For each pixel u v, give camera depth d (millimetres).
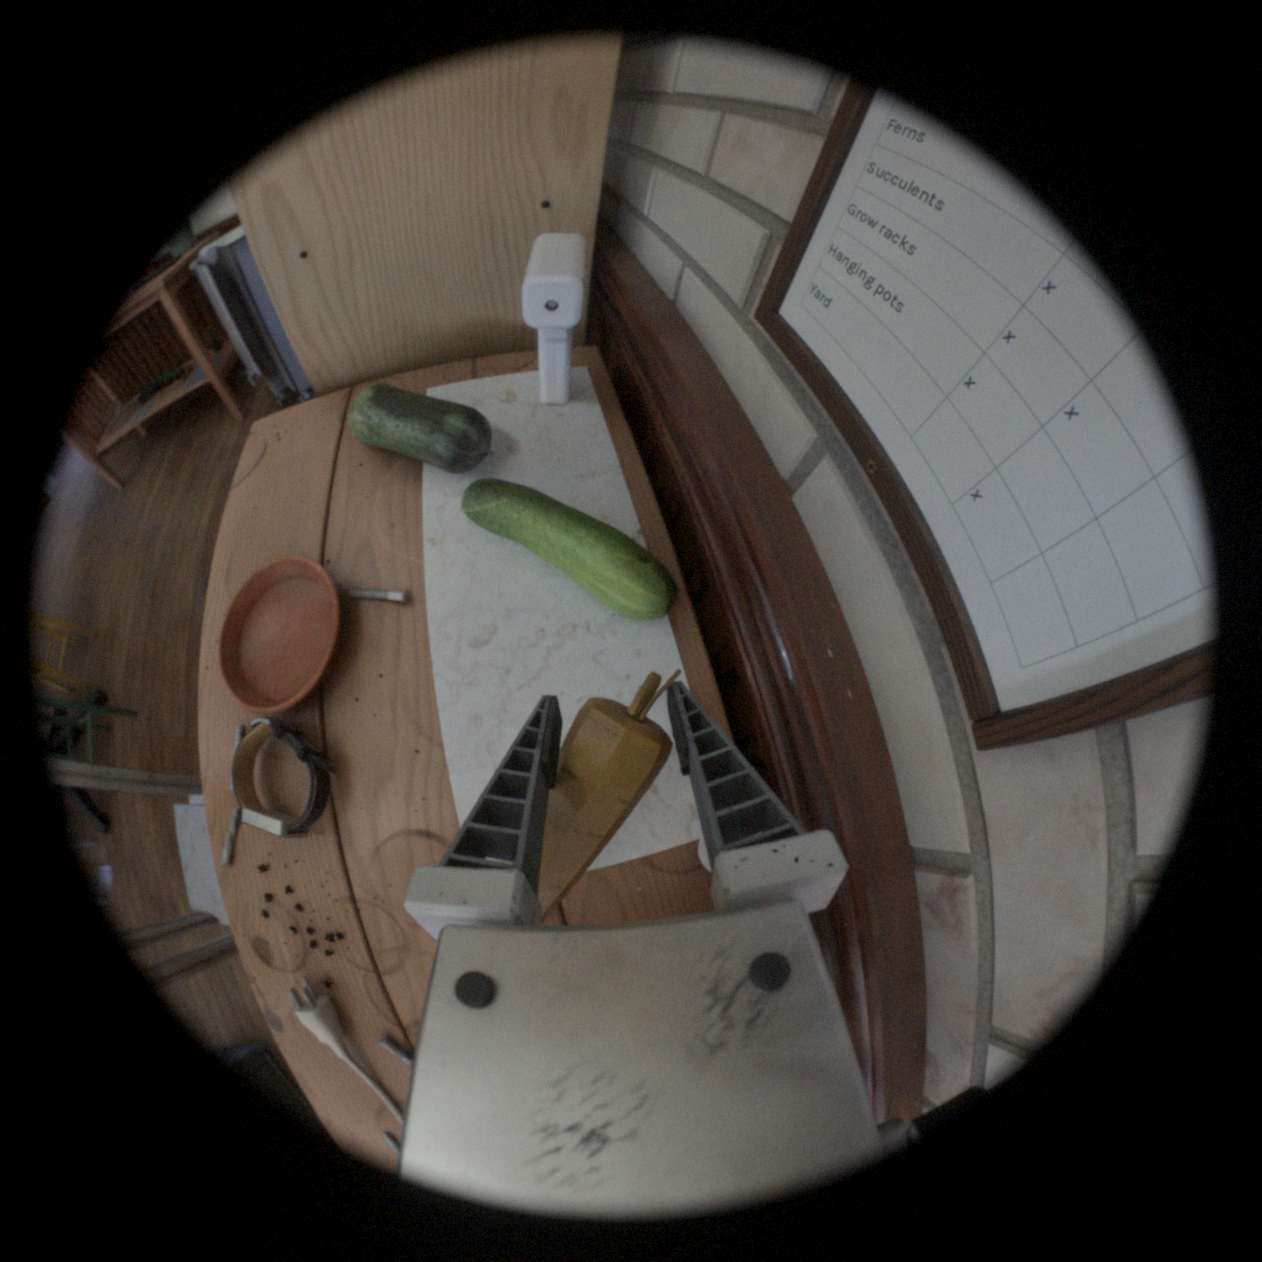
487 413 331
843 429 145
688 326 264
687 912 221
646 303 275
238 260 570
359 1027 153
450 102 113
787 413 195
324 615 247
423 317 313
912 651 149
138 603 904
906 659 153
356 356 322
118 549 942
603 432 338
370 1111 117
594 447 330
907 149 51
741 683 295
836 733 172
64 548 840
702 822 92
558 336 257
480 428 269
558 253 195
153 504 1048
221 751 203
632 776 114
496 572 280
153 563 969
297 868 190
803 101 70
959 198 50
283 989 149
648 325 267
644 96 164
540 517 255
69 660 711
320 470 293
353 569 267
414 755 232
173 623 923
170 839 679
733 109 108
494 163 182
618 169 270
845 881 168
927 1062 101
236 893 169
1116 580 55
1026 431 73
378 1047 149
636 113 186
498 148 168
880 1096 99
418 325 320
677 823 239
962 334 80
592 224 265
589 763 114
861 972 148
